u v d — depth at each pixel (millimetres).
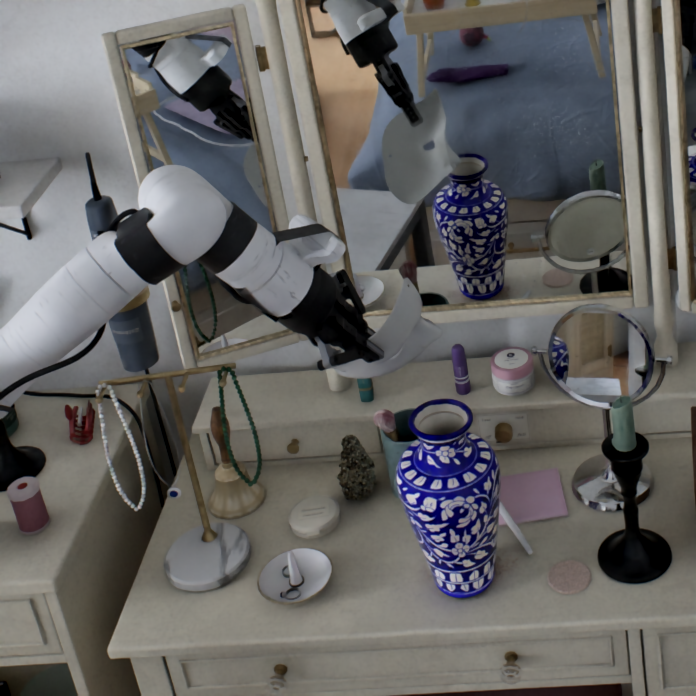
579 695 1780
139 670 1595
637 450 1517
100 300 1213
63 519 1675
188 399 1989
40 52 1757
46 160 1813
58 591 1604
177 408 1614
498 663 1569
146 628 1585
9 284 1915
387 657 1572
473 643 1557
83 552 1689
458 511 1476
